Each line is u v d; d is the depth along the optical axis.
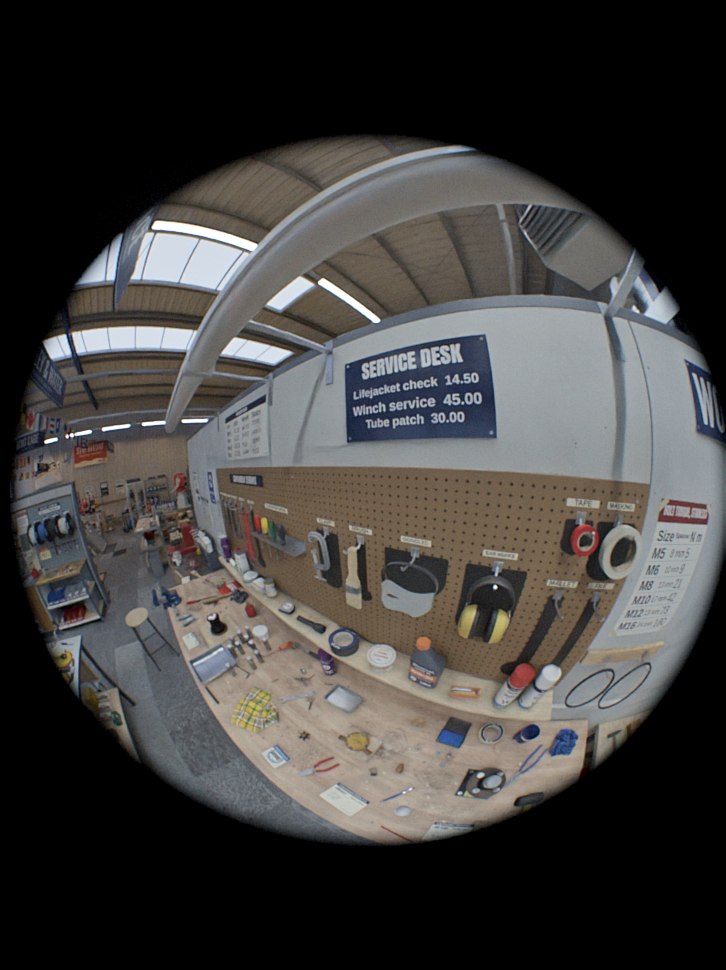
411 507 0.531
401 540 0.563
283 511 0.866
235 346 5.624
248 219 0.988
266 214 1.012
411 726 0.494
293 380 0.737
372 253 2.440
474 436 0.429
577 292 1.082
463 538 0.466
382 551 0.606
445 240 1.805
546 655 0.342
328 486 0.683
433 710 0.562
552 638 0.337
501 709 0.329
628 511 0.221
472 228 1.309
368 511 0.609
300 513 0.797
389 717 0.553
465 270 2.545
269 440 0.887
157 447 7.313
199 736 0.436
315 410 0.693
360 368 0.558
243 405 1.011
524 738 0.242
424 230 1.662
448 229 1.494
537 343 0.297
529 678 0.300
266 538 0.931
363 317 5.241
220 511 1.541
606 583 0.254
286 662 0.854
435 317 0.412
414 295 3.924
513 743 0.262
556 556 0.339
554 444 0.333
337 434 0.655
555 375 0.296
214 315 0.247
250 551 1.038
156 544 2.819
